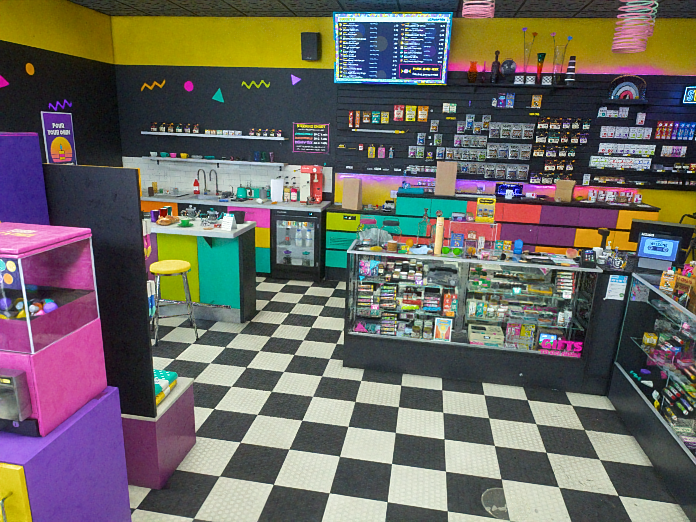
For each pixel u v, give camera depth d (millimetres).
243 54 5938
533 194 5585
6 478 1511
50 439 1632
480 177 5831
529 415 3298
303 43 5572
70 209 2164
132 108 6348
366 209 5758
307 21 5720
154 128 6255
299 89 5936
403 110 5717
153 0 5251
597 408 3416
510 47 5440
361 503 2464
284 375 3703
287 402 3342
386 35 5210
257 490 2525
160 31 6031
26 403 1591
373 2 4977
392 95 5758
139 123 6385
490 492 2574
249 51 5917
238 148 6253
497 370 3665
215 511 2378
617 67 5318
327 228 5826
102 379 1925
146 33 6066
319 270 5865
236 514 2364
